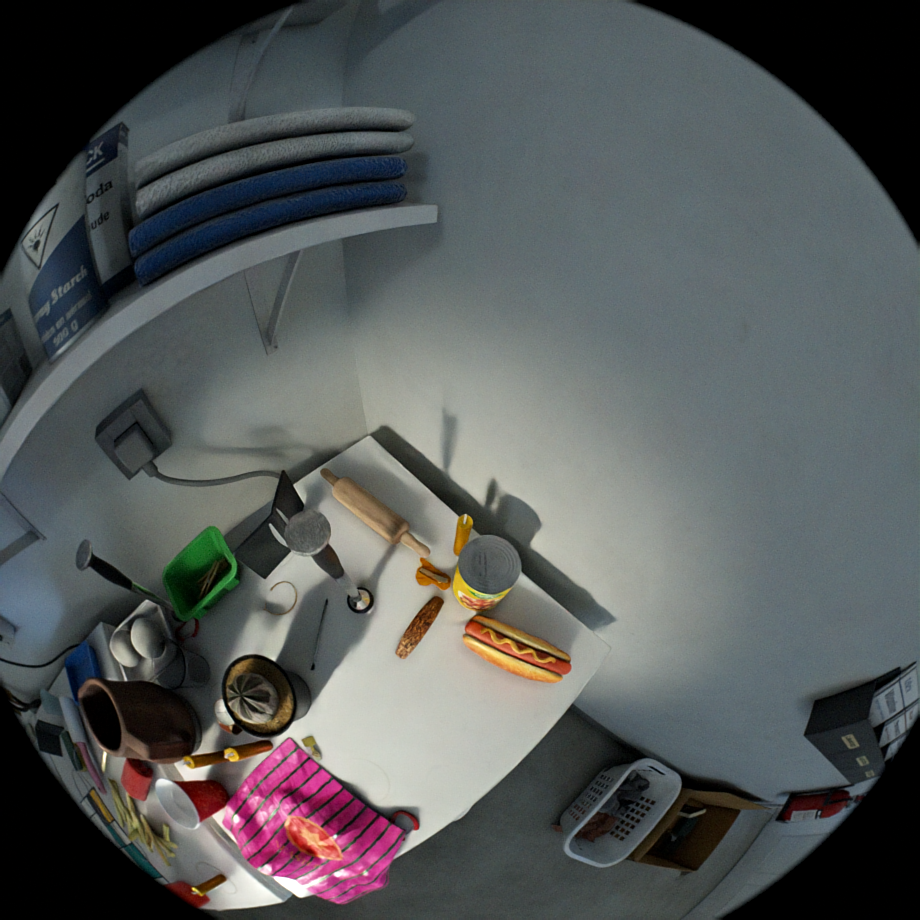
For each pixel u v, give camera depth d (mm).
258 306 373
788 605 207
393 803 252
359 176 151
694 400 214
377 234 345
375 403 658
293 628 379
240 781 217
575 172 158
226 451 490
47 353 52
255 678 243
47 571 174
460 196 236
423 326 404
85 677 182
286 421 570
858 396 92
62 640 197
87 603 283
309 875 131
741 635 278
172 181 60
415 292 373
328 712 319
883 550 92
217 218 111
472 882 505
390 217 183
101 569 189
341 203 160
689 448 241
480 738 323
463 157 199
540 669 347
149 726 151
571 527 430
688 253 148
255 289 350
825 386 115
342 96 177
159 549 443
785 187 55
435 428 540
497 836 685
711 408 205
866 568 112
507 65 92
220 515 554
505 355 339
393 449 730
